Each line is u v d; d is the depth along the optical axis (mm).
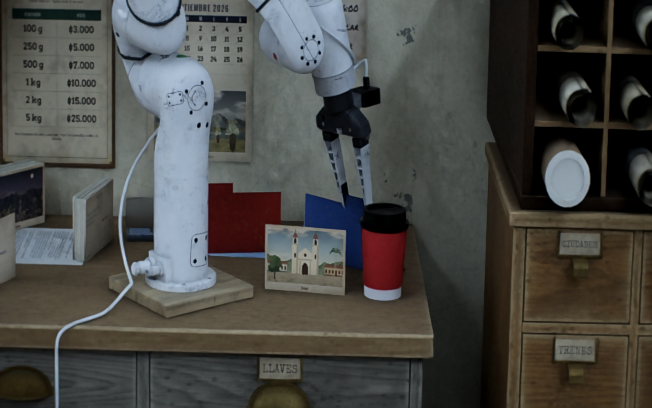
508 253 3181
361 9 3657
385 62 3681
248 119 3694
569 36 3077
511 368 3155
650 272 3128
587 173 3048
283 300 3284
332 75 3323
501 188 3237
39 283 3329
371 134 3707
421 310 3257
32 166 3621
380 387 3173
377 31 3669
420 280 3409
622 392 3166
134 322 3156
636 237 3117
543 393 3164
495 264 3385
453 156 3717
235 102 3687
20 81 3670
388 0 3659
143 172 3714
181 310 3194
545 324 3142
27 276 3362
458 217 3740
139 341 3136
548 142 3130
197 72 3193
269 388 3162
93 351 3154
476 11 3665
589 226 3104
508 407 3167
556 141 3110
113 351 3154
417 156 3716
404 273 3444
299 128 3702
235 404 3174
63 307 3215
